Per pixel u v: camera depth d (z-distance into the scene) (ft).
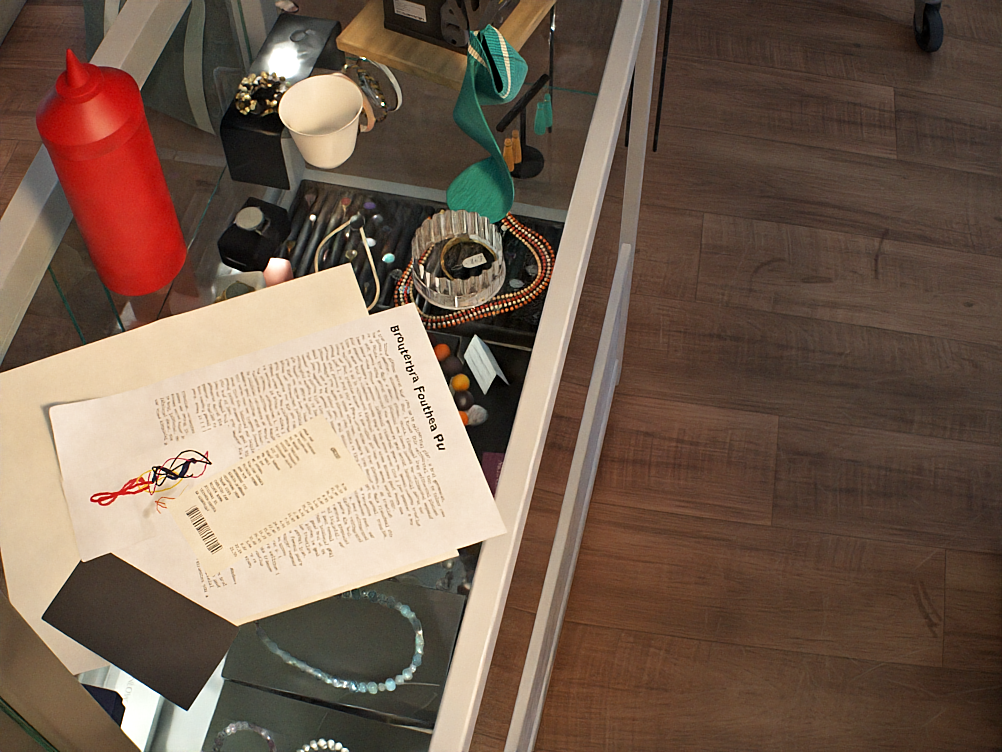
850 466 6.391
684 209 7.273
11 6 8.208
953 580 6.044
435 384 3.200
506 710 4.551
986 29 8.121
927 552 6.128
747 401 6.602
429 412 3.158
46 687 0.872
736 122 7.629
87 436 3.126
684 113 7.670
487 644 2.845
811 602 6.010
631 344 6.796
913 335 6.803
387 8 3.747
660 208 7.278
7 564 2.951
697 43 7.998
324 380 3.210
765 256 7.091
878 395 6.608
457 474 3.068
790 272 7.032
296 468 3.078
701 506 6.293
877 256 7.087
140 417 3.160
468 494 3.039
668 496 6.325
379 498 3.035
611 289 5.507
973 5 8.251
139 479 3.067
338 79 3.504
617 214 5.495
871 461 6.403
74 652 2.830
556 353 3.242
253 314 3.321
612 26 8.085
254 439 3.124
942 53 7.979
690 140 7.552
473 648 2.838
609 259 5.552
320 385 3.202
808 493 6.317
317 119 3.595
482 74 3.196
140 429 3.142
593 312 5.333
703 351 6.766
